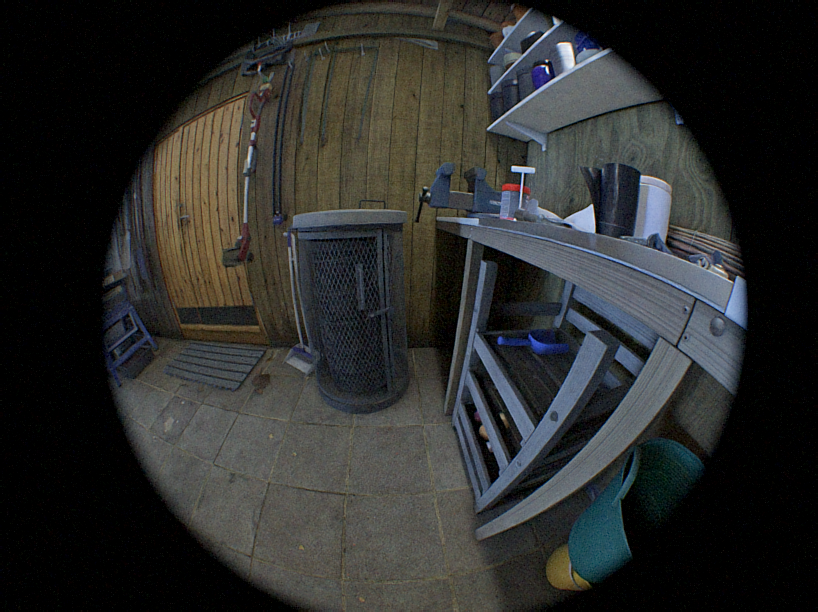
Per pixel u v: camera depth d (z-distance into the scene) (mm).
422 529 510
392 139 951
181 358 1016
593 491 531
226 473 507
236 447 644
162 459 357
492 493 468
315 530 441
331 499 574
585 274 228
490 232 516
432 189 598
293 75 599
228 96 534
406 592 279
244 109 655
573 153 681
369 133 915
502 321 1611
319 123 831
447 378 1299
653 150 297
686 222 272
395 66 709
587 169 255
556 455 368
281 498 515
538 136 821
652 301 132
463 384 811
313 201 1046
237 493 453
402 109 867
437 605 234
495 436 511
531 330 684
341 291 807
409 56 677
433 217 1190
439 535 488
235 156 801
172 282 1032
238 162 833
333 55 596
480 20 479
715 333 61
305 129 831
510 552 397
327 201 1061
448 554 417
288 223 1074
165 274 980
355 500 591
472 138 987
